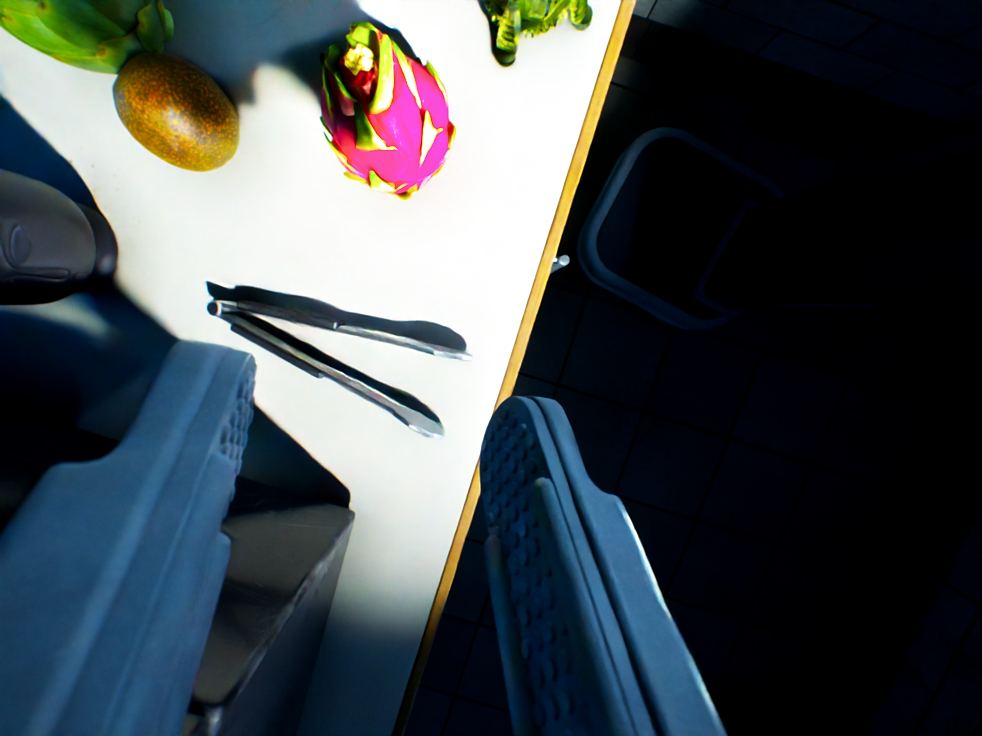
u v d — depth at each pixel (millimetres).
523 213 344
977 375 1281
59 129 338
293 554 289
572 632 56
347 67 215
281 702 290
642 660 53
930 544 1297
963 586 1191
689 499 1347
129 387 368
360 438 372
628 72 1172
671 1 966
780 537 1364
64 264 298
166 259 352
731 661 1428
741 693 1444
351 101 225
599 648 53
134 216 347
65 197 308
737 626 1408
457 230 346
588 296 1262
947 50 872
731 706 1452
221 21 326
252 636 222
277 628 233
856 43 923
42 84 334
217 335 361
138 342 362
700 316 1017
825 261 641
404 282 353
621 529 68
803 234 724
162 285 355
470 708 1464
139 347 363
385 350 361
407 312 356
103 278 347
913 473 1326
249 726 229
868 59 957
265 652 220
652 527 1362
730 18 961
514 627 72
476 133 335
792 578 1382
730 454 1324
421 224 346
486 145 337
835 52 964
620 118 1190
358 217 346
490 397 366
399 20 324
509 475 85
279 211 346
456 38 326
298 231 348
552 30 324
